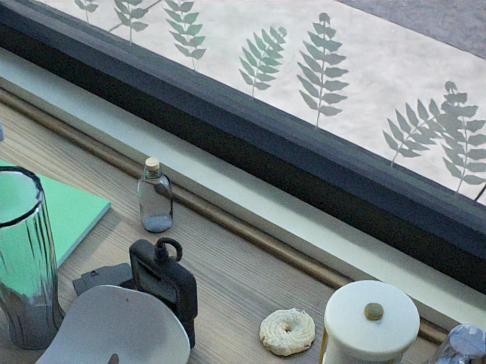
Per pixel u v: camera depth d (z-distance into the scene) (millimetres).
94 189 1004
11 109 1122
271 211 939
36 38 1114
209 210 966
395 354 666
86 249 929
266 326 839
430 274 871
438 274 871
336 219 931
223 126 974
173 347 765
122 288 792
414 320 685
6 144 1065
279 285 895
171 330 768
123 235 947
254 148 950
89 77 1081
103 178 1019
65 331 817
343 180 907
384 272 873
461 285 860
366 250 896
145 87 1030
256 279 901
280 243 929
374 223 895
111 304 803
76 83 1110
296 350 823
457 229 853
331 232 916
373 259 886
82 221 948
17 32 1131
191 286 735
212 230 956
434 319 846
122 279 870
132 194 998
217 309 869
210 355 824
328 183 905
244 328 851
